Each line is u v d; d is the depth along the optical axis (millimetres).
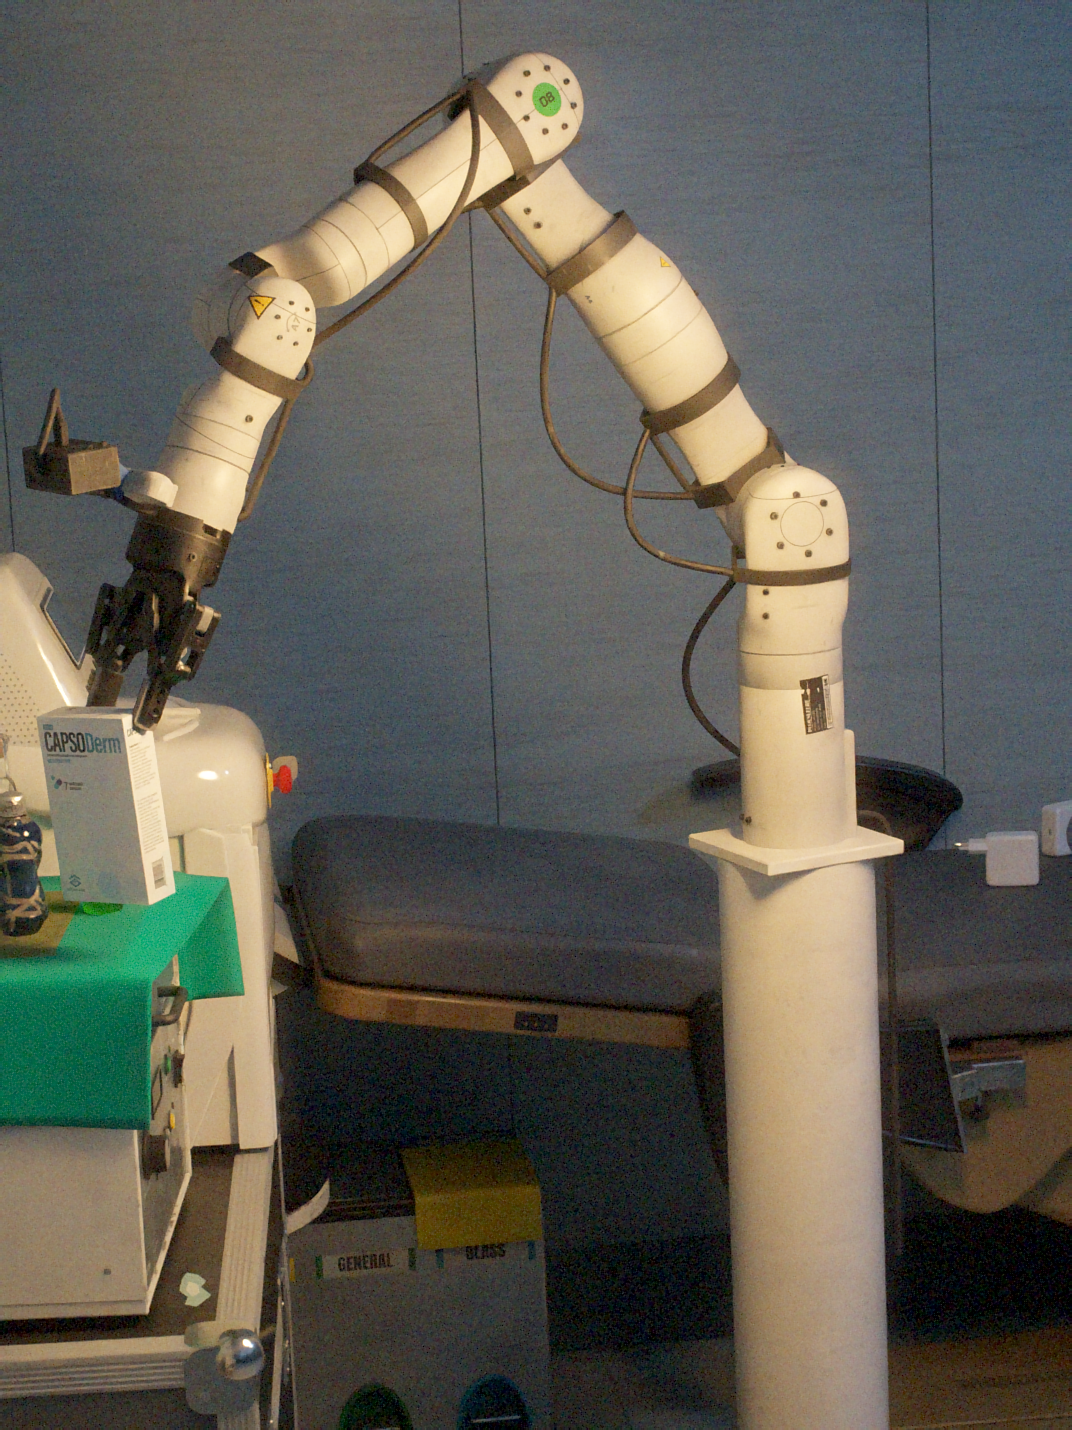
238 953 3089
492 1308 4399
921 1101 4014
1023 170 4560
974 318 4587
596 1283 4753
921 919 4153
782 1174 3079
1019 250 4579
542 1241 4392
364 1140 4679
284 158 4426
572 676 4601
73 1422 2743
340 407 4494
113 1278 2775
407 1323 4387
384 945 3941
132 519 4483
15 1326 2804
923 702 4674
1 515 4459
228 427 2727
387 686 4569
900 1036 3995
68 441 2677
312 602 4535
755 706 3032
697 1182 4755
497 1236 4355
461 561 4552
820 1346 3105
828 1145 3072
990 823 4718
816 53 4495
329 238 2775
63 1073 2738
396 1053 4662
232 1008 3175
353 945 3935
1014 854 4264
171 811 3130
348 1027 4647
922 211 4552
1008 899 4216
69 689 3128
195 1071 3184
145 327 4441
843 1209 3088
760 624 3007
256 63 4399
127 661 2770
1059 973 4062
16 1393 2734
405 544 4538
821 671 3020
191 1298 2848
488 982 3969
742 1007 3072
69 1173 2759
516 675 4590
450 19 4423
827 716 3030
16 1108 2741
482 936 3957
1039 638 4680
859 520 4616
